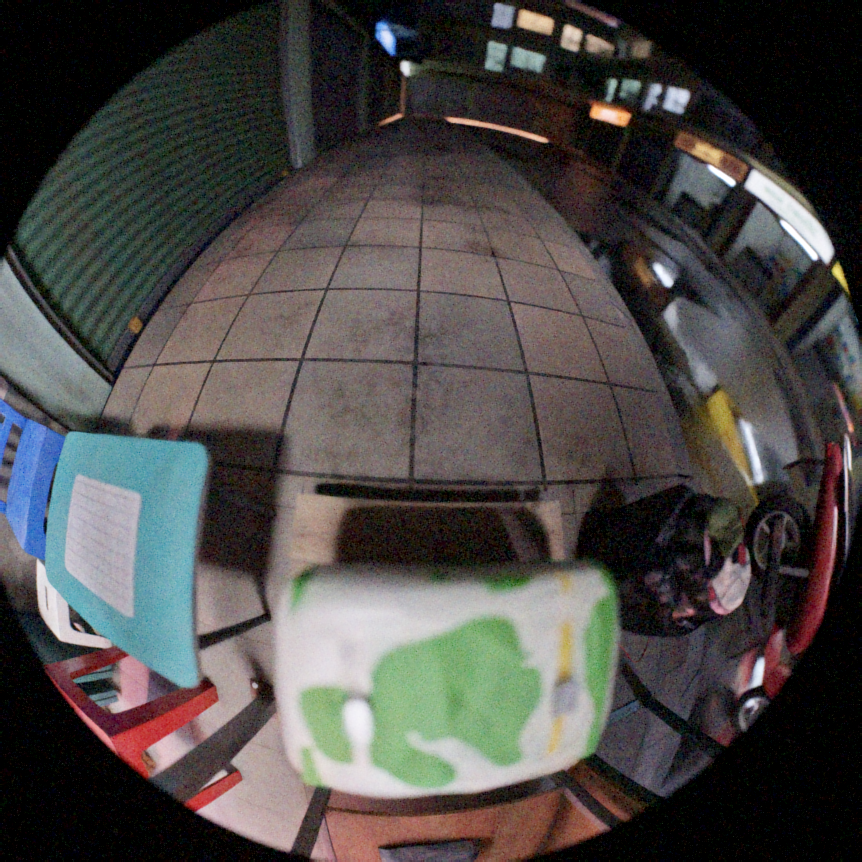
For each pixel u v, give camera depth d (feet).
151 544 0.887
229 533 2.083
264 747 1.086
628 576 1.349
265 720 1.107
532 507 1.966
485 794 0.944
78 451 0.991
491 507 1.953
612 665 0.655
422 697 0.608
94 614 0.567
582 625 0.730
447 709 0.588
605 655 0.665
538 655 0.683
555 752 0.456
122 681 0.887
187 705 0.894
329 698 0.584
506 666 0.668
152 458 1.084
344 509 1.875
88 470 0.958
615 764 0.887
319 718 0.538
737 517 0.969
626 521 1.738
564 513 2.405
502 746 0.503
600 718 0.517
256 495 2.276
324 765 0.421
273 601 1.874
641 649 1.699
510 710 0.578
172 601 0.789
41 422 1.182
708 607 0.816
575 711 0.554
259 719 1.044
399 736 0.527
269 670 1.559
